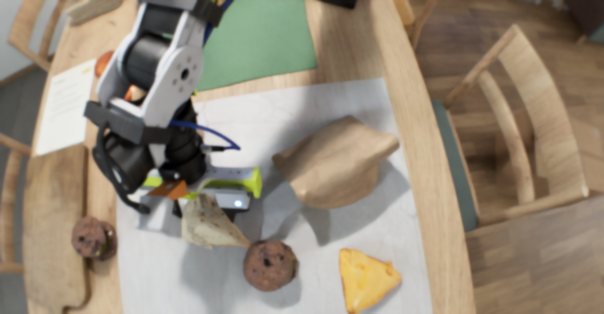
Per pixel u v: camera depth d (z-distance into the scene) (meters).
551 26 1.533
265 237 0.456
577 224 1.161
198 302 0.427
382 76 0.534
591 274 1.082
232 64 0.545
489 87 0.661
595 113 1.343
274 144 0.497
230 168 0.370
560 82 1.397
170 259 0.445
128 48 0.238
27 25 0.651
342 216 0.463
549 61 1.439
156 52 0.230
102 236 0.407
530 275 1.107
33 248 0.427
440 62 1.410
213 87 0.531
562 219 1.172
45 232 0.437
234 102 0.520
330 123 0.507
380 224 0.459
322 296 0.430
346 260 0.425
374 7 0.585
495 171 1.247
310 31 0.565
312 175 0.377
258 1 0.593
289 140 0.499
